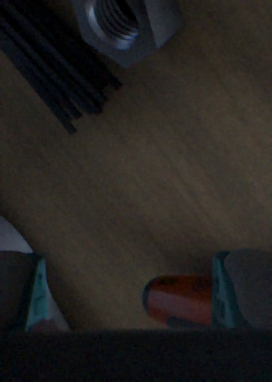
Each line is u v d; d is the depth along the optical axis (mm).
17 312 160
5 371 84
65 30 365
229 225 402
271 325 158
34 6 364
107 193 427
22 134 429
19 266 170
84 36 349
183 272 438
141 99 380
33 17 362
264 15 326
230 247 411
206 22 340
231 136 369
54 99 383
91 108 383
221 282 173
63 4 367
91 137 408
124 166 410
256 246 403
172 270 440
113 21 349
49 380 83
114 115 393
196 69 356
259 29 331
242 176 380
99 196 431
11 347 87
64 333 90
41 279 173
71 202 444
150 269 448
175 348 88
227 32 338
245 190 384
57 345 88
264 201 383
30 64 377
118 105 388
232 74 349
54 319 506
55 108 386
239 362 86
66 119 387
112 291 474
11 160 445
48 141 424
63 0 366
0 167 453
